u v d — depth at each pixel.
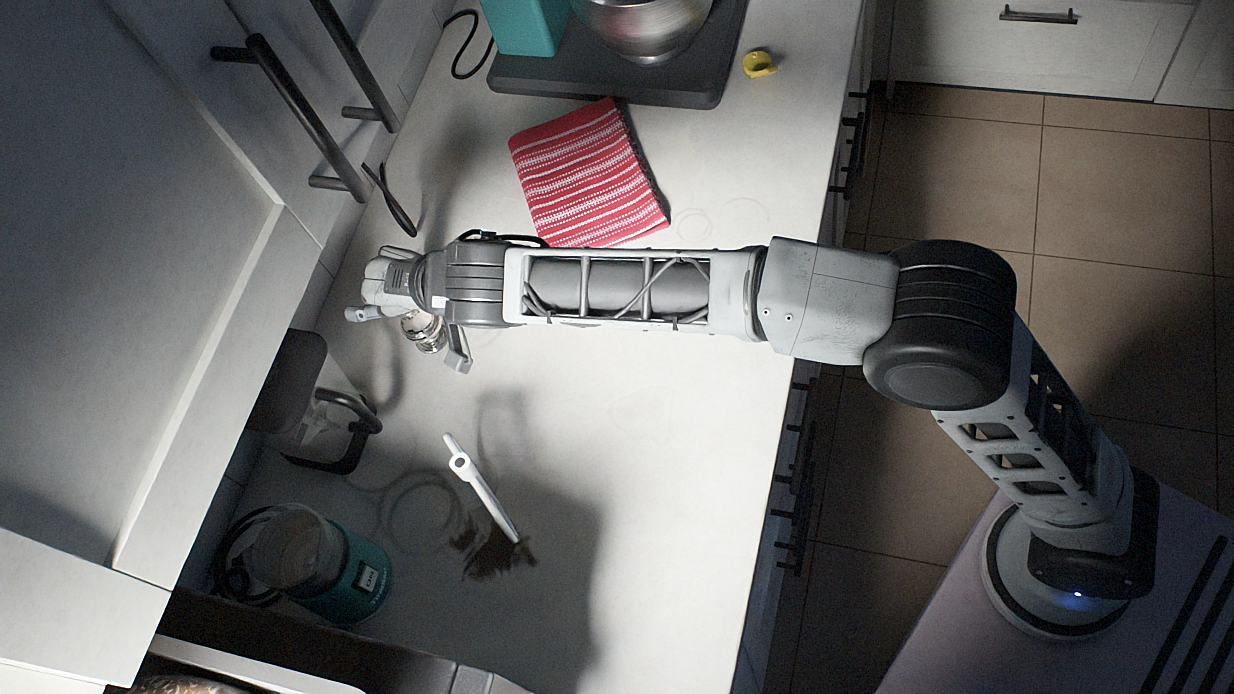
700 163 1.279
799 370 1.438
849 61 1.317
